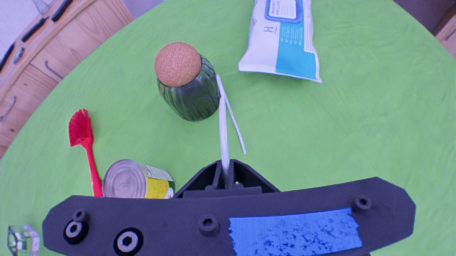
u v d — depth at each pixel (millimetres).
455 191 239
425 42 356
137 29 460
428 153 276
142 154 344
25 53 432
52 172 359
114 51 445
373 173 286
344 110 326
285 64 316
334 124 321
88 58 458
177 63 230
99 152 357
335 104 332
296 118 332
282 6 316
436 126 288
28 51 429
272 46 305
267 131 331
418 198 256
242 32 407
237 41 399
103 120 380
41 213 329
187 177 322
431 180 260
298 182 299
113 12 569
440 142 277
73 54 577
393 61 347
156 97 378
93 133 373
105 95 401
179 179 322
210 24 427
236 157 323
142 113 371
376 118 314
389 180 277
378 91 329
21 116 547
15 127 547
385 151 293
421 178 266
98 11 523
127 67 417
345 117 322
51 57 510
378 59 352
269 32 304
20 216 333
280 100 345
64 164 361
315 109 333
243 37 401
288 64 314
